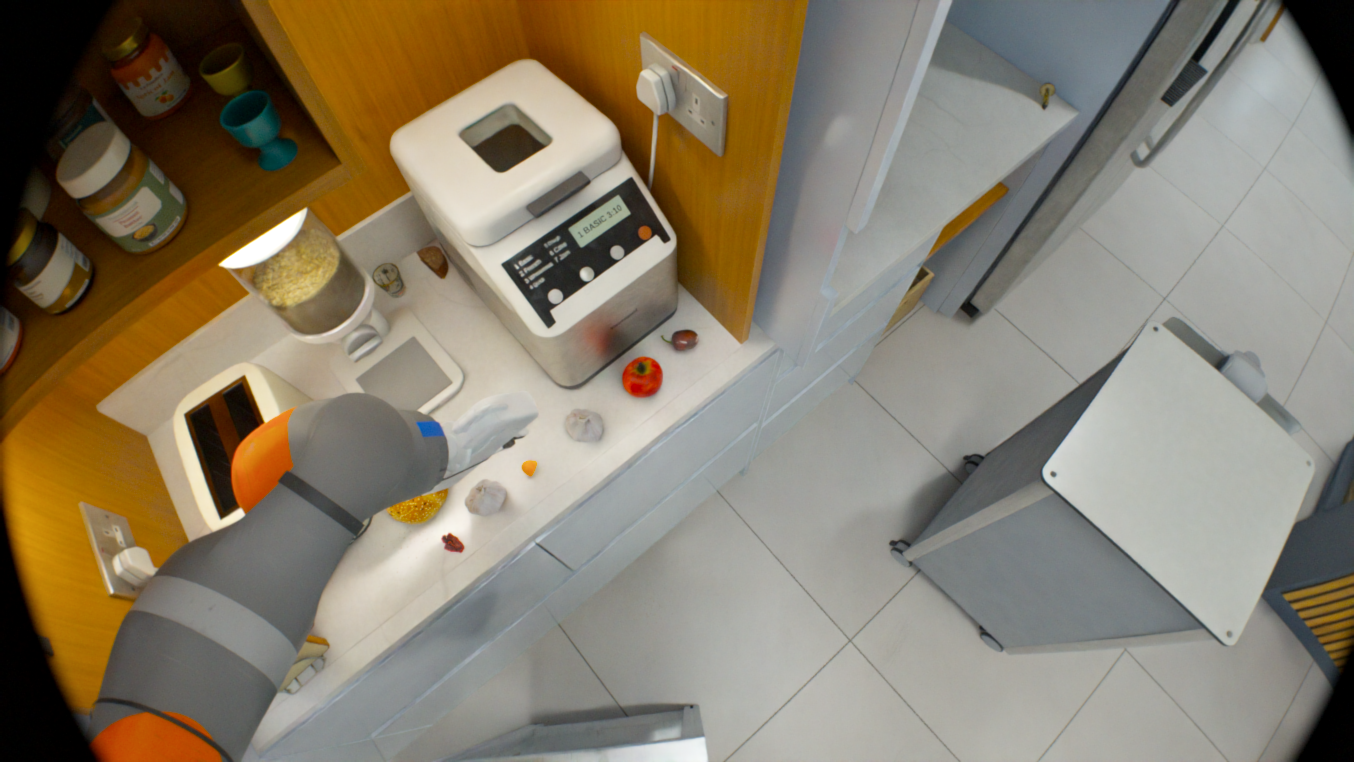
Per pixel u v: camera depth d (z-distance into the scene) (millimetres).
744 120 650
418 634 907
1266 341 2116
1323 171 2541
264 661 432
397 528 911
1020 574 1281
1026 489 1064
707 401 1023
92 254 504
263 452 532
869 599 1742
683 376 1020
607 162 819
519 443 969
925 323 2120
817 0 526
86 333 468
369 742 1180
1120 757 1552
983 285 1963
